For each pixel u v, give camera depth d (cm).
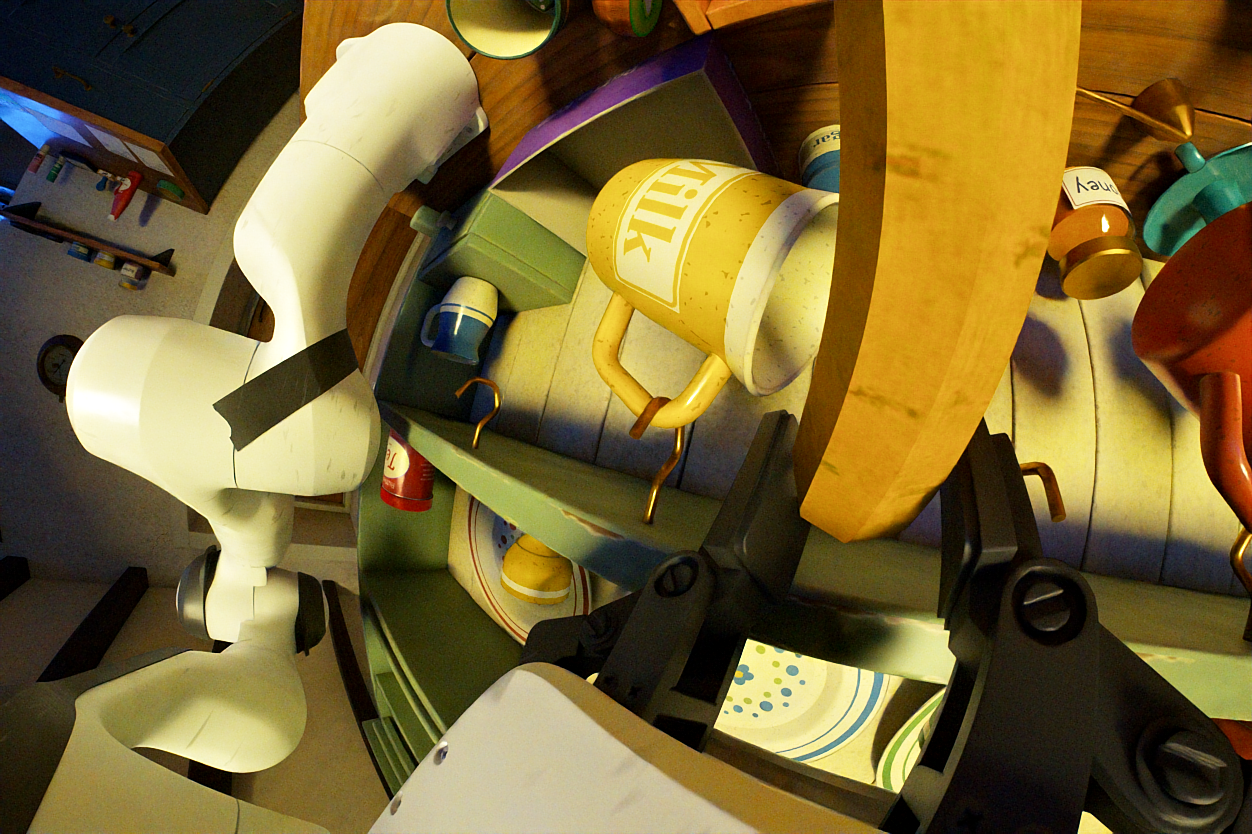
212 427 7.1
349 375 16.9
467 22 6.1
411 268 129.6
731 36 9.2
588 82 15.4
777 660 17.4
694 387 10.6
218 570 12.2
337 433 15.5
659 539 9.8
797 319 12.8
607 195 10.6
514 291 39.0
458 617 35.6
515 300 42.4
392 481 33.5
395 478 33.6
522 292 39.0
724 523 5.4
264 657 10.1
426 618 31.9
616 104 11.9
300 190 8.4
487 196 28.2
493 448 22.6
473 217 28.0
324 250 11.8
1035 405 9.9
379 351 127.4
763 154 16.0
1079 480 6.5
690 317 9.8
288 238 9.0
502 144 23.5
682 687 5.0
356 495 115.4
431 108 13.2
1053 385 8.8
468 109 16.5
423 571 43.7
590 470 25.7
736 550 5.1
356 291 119.1
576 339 38.4
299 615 19.0
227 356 8.0
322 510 113.8
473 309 35.2
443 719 17.0
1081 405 6.8
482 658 29.0
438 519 47.1
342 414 15.9
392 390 38.4
